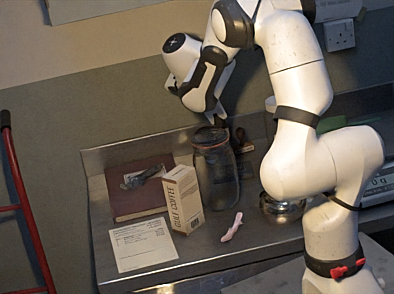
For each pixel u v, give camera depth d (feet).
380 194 6.490
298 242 6.346
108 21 7.420
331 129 7.642
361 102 8.044
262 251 6.328
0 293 7.745
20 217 8.100
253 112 7.913
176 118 7.920
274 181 4.948
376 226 6.403
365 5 7.736
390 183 6.556
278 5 5.212
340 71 7.983
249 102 7.969
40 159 7.876
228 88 7.875
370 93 8.019
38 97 7.615
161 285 6.334
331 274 5.213
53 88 7.602
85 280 8.519
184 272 6.296
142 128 7.908
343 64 7.956
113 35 7.482
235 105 7.960
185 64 6.595
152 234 6.754
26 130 7.731
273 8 5.189
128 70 7.644
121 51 7.557
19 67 7.466
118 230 6.901
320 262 5.275
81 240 8.313
